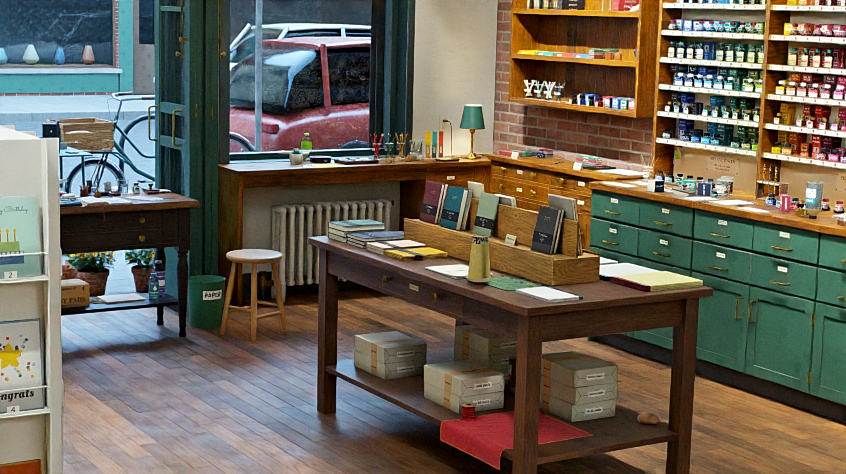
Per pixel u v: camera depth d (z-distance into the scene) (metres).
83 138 11.721
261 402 6.758
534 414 5.251
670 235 7.508
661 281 5.549
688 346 5.596
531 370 5.214
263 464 5.855
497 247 5.822
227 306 8.061
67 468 5.744
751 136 7.665
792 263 6.783
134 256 9.117
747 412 6.796
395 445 6.153
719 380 7.355
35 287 2.638
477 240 5.482
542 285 5.506
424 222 6.376
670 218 7.493
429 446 6.150
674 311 5.560
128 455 5.927
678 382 5.623
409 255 5.976
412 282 5.868
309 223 9.022
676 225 7.457
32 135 2.735
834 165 7.090
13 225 2.589
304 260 9.107
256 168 8.694
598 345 8.072
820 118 7.265
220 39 8.387
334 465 5.866
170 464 5.827
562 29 9.147
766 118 7.488
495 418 5.785
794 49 7.317
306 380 7.169
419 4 9.441
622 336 7.994
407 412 6.654
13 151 2.581
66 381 7.037
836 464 6.046
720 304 7.222
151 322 8.362
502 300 5.240
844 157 7.061
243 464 5.849
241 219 8.627
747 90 7.605
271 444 6.123
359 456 5.991
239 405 6.698
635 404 6.885
